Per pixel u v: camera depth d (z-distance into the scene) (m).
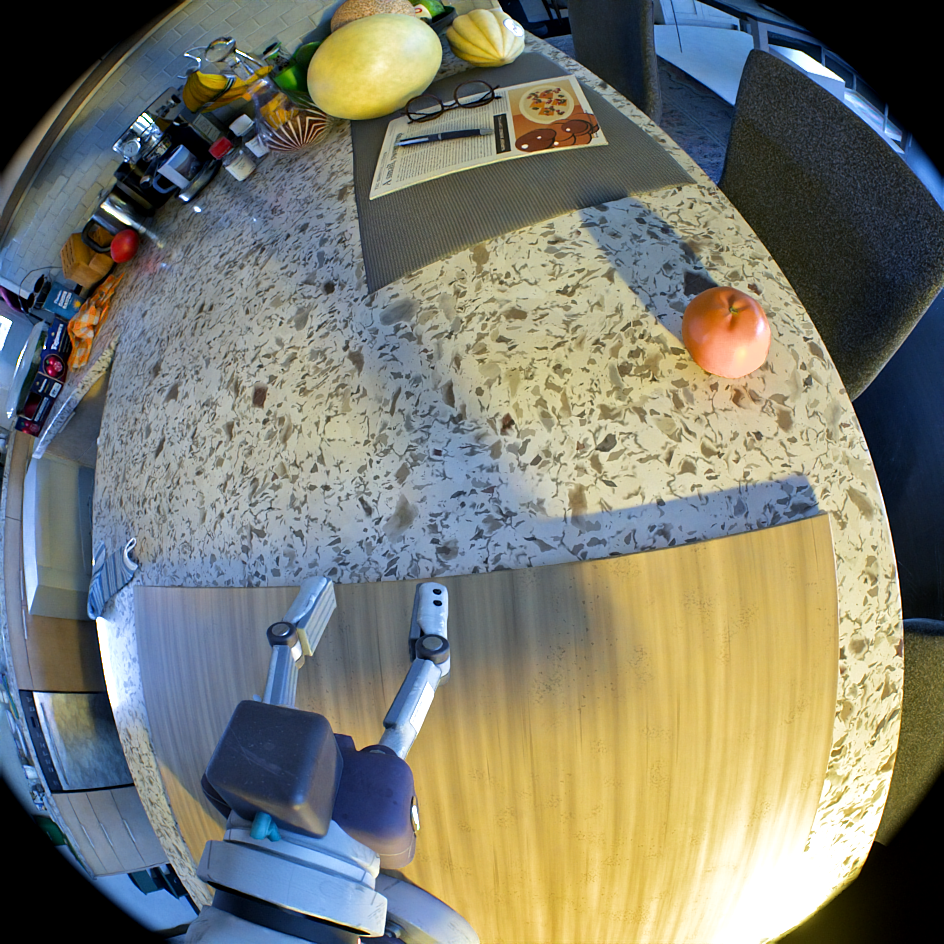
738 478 0.246
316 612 0.161
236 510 0.385
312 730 0.075
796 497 0.228
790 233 0.408
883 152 0.151
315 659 0.307
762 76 0.244
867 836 0.110
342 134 0.514
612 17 0.438
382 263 0.389
